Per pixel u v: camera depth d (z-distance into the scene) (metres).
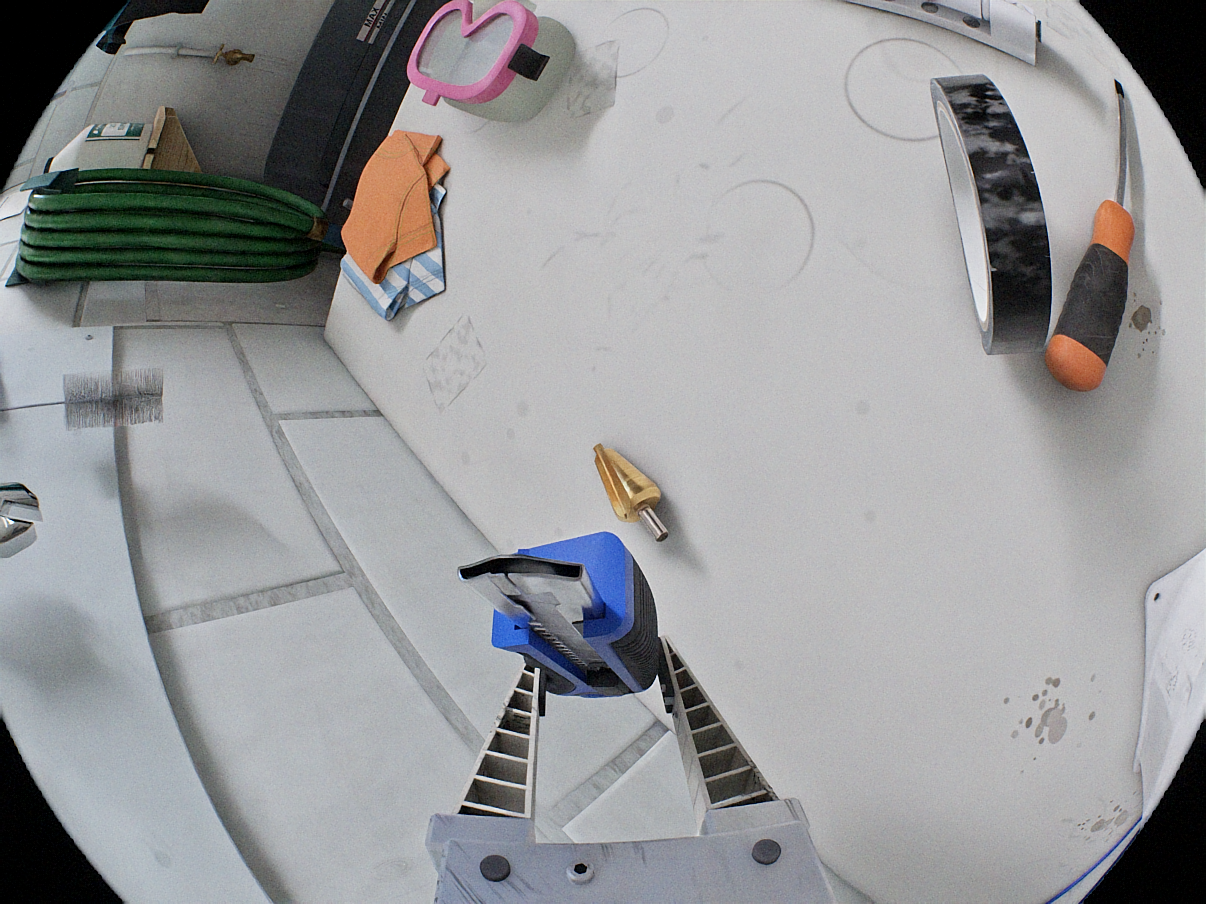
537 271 0.365
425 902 0.172
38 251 0.305
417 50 0.367
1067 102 0.145
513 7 0.293
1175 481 0.140
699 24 0.267
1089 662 0.171
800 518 0.269
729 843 0.087
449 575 0.374
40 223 0.286
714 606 0.303
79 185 0.407
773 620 0.281
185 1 0.471
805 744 0.271
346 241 0.480
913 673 0.233
